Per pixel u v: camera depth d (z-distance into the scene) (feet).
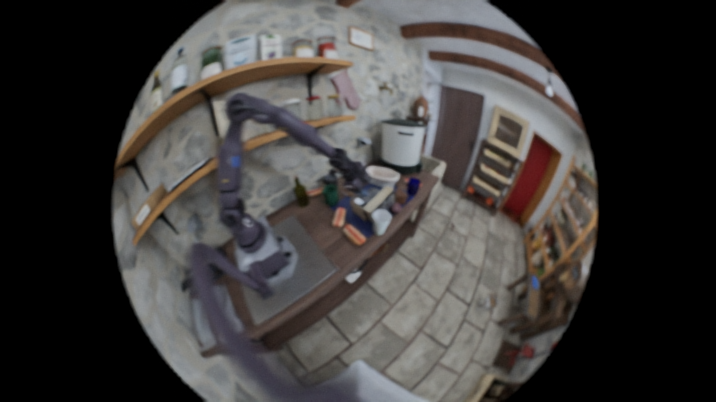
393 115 3.749
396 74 2.863
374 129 3.572
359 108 2.850
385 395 0.726
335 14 0.840
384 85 2.694
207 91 0.577
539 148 2.451
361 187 1.498
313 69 1.463
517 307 1.791
